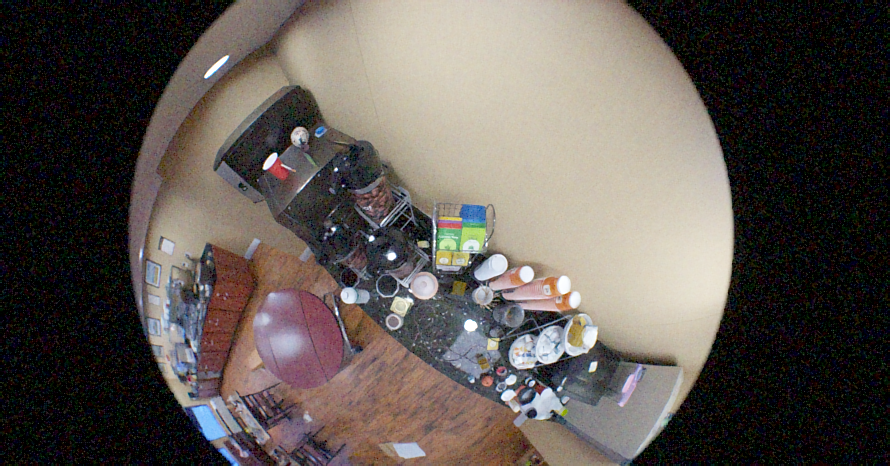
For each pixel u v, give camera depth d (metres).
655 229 0.142
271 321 0.949
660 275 0.154
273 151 0.628
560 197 0.321
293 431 0.845
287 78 0.575
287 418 0.954
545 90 0.174
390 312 0.898
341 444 0.925
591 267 0.377
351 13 0.152
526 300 0.712
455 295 0.927
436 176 0.617
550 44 0.100
